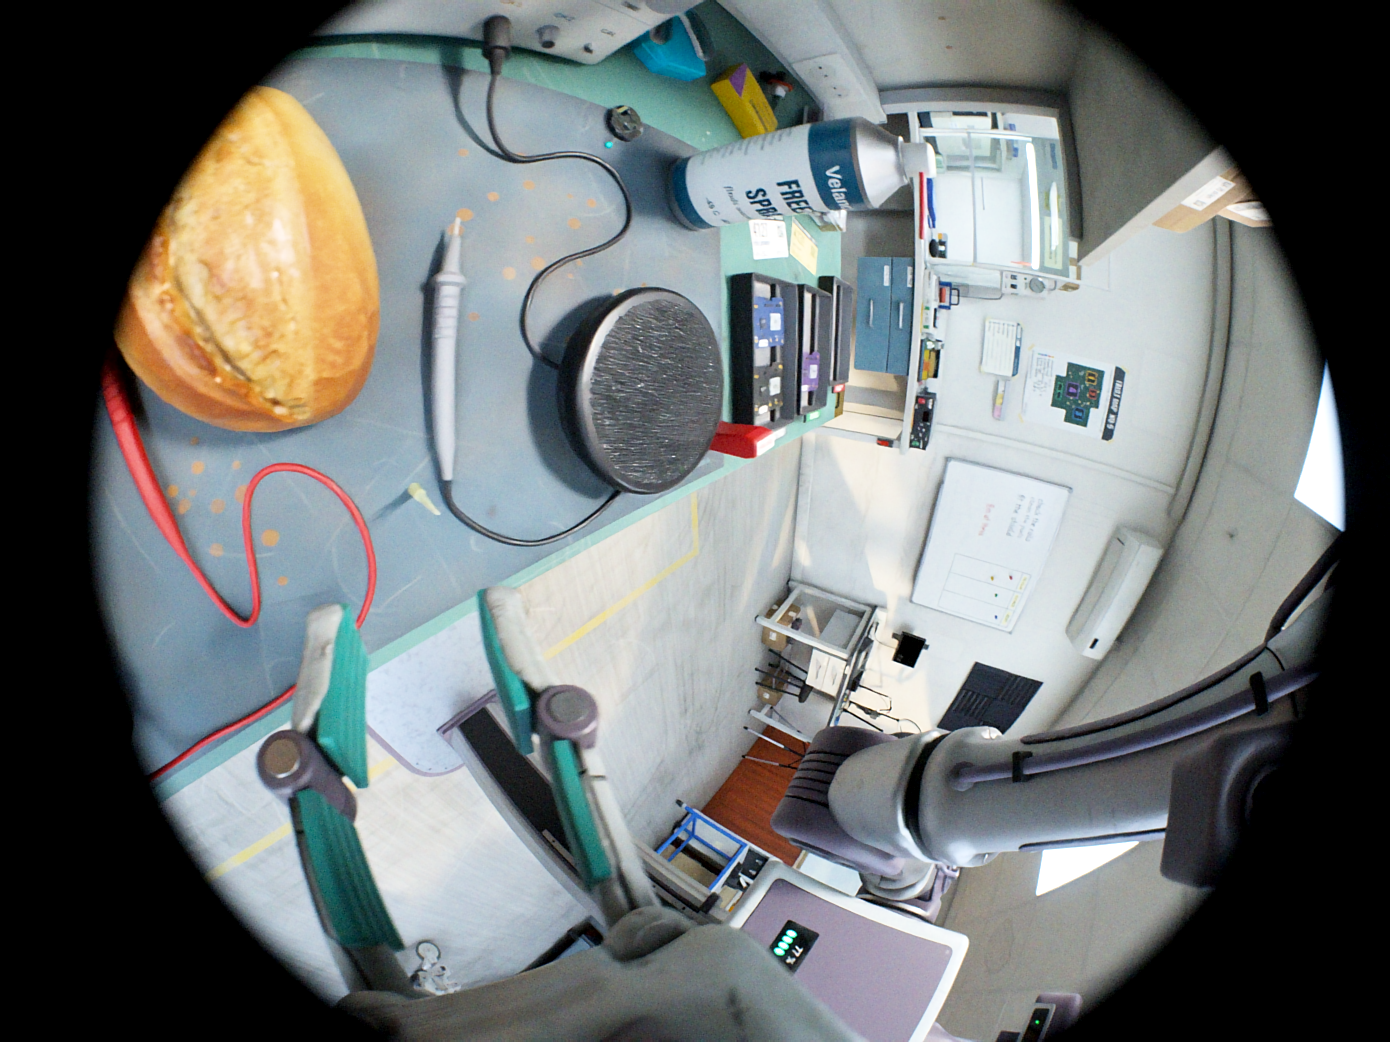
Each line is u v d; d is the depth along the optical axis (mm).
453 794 892
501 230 149
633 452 234
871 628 2677
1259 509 500
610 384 203
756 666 2981
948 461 1983
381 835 643
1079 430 1442
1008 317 1480
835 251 507
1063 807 66
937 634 2429
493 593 95
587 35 95
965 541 2080
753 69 236
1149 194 102
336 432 116
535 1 58
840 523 2617
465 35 64
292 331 58
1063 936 545
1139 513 1311
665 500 330
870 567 2594
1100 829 51
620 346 201
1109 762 61
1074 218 267
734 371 360
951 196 1301
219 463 69
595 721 72
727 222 238
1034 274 975
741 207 213
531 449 210
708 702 2384
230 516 77
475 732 635
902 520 2322
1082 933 462
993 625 2115
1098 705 1482
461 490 178
